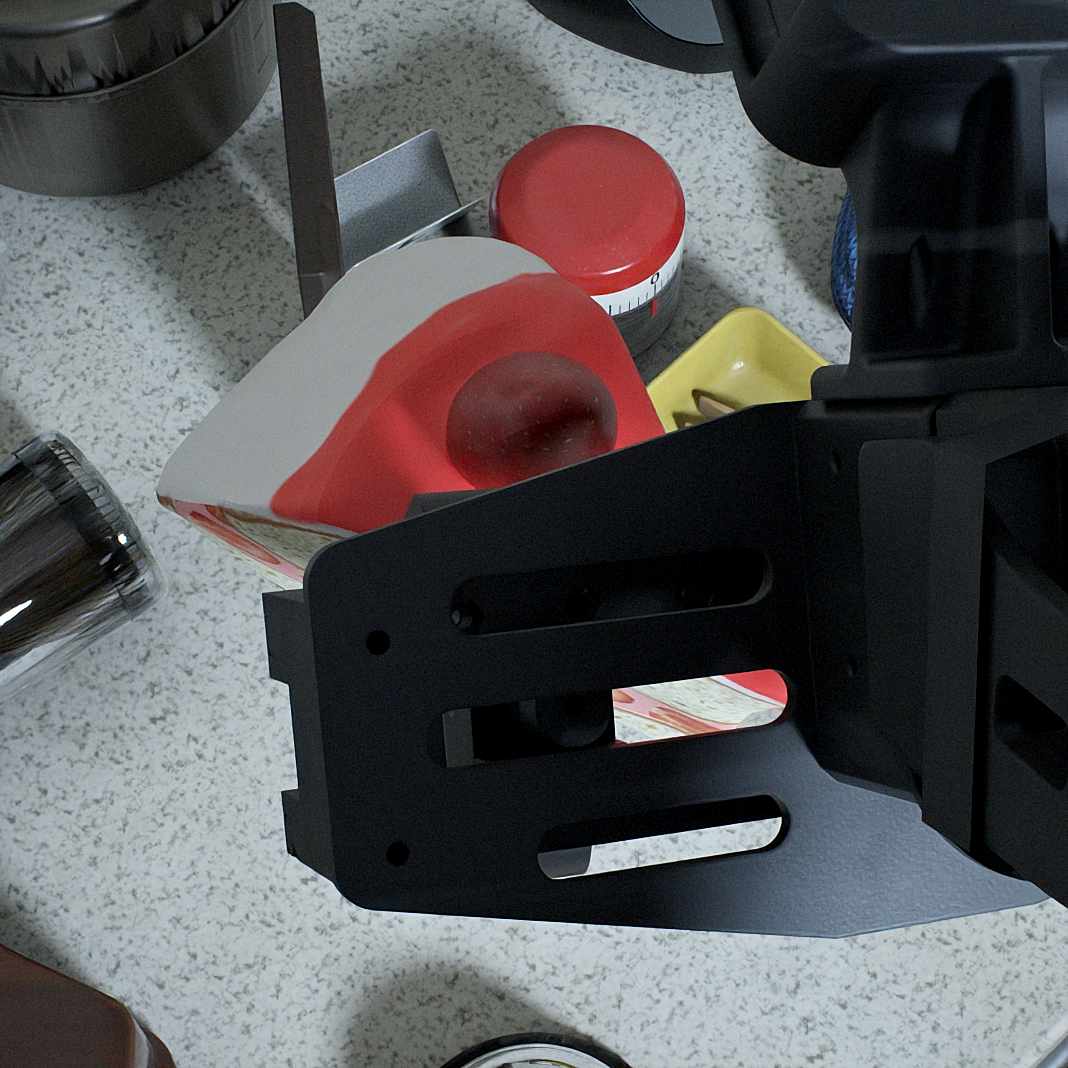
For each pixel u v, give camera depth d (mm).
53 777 790
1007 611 237
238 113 876
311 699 294
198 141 868
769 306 857
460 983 761
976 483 239
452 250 433
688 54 886
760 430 307
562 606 315
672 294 834
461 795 296
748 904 308
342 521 396
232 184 879
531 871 299
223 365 849
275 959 765
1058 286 294
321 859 298
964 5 272
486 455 382
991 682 241
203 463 429
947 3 272
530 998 759
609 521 301
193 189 878
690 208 873
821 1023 755
